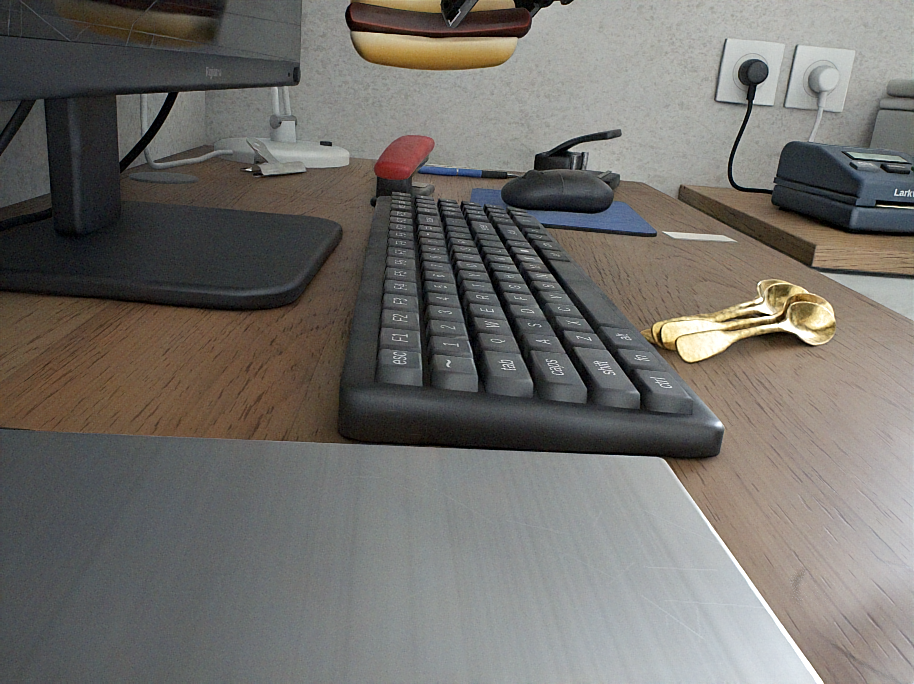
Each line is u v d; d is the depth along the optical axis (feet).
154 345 1.130
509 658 0.464
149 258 1.435
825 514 0.828
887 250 2.500
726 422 1.042
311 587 0.510
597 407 0.917
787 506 0.838
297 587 0.509
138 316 1.245
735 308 1.422
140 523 0.562
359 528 0.581
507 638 0.480
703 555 0.586
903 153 2.996
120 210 1.700
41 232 1.555
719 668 0.471
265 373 1.065
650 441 0.910
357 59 3.640
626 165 3.826
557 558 0.566
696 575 0.561
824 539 0.780
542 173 2.583
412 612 0.496
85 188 1.529
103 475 0.621
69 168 1.497
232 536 0.557
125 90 1.148
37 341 1.105
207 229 1.715
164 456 0.658
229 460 0.661
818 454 0.971
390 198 2.192
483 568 0.547
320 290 1.480
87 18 1.006
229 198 2.349
